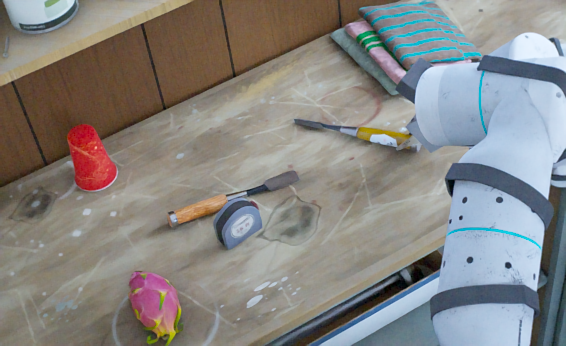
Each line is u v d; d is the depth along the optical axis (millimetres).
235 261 1633
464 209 1066
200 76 1921
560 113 1099
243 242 1659
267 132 1832
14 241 1714
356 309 2019
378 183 1717
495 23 1975
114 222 1720
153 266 1644
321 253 1625
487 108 1138
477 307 1008
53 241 1705
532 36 1456
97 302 1605
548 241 1969
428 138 1203
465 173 1078
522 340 1010
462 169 1087
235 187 1746
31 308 1610
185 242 1672
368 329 1961
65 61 1732
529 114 1101
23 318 1598
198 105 1902
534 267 1043
